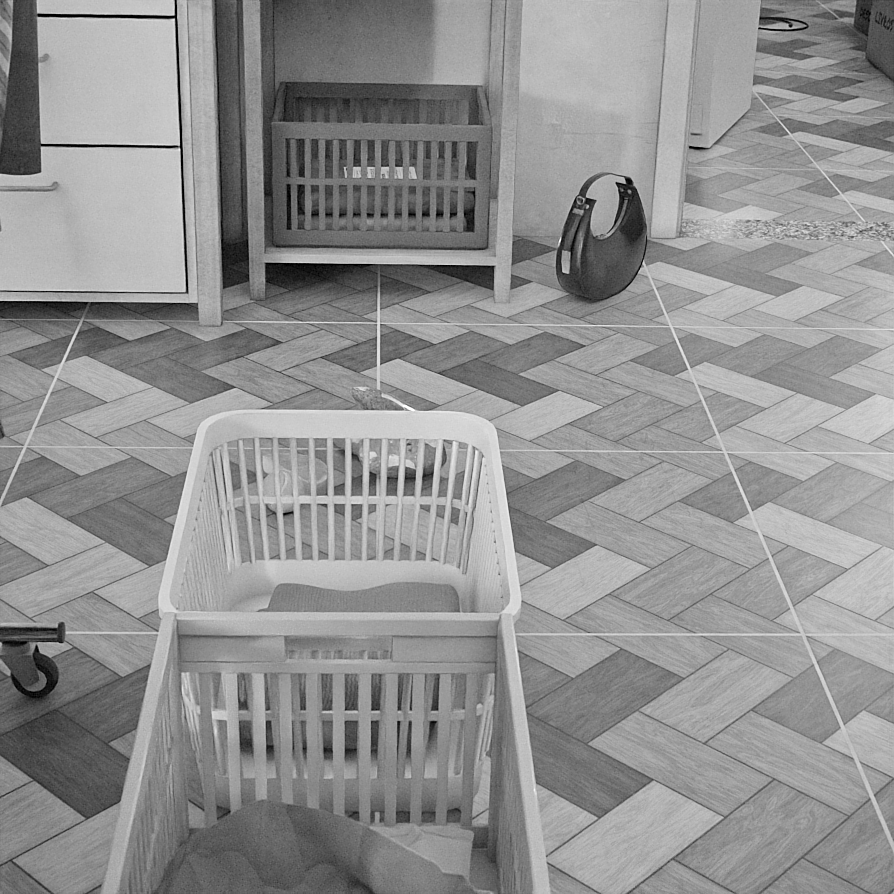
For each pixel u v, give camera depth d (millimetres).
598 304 3472
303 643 1799
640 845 1891
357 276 3586
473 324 3348
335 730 1789
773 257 3781
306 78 3696
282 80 3696
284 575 2358
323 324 3326
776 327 3382
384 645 1804
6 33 1703
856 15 6216
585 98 3741
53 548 2473
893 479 2763
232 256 3682
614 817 1936
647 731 2094
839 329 3382
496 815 1818
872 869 1862
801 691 2184
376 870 1234
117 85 3072
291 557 2470
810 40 6003
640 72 3721
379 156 3356
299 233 3416
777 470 2782
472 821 1922
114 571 2417
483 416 2946
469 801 1836
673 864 1862
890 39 5455
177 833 1811
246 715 1846
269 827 1219
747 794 1982
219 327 3296
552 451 2824
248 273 3585
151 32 3033
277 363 3138
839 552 2530
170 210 3177
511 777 1668
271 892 1243
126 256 3212
